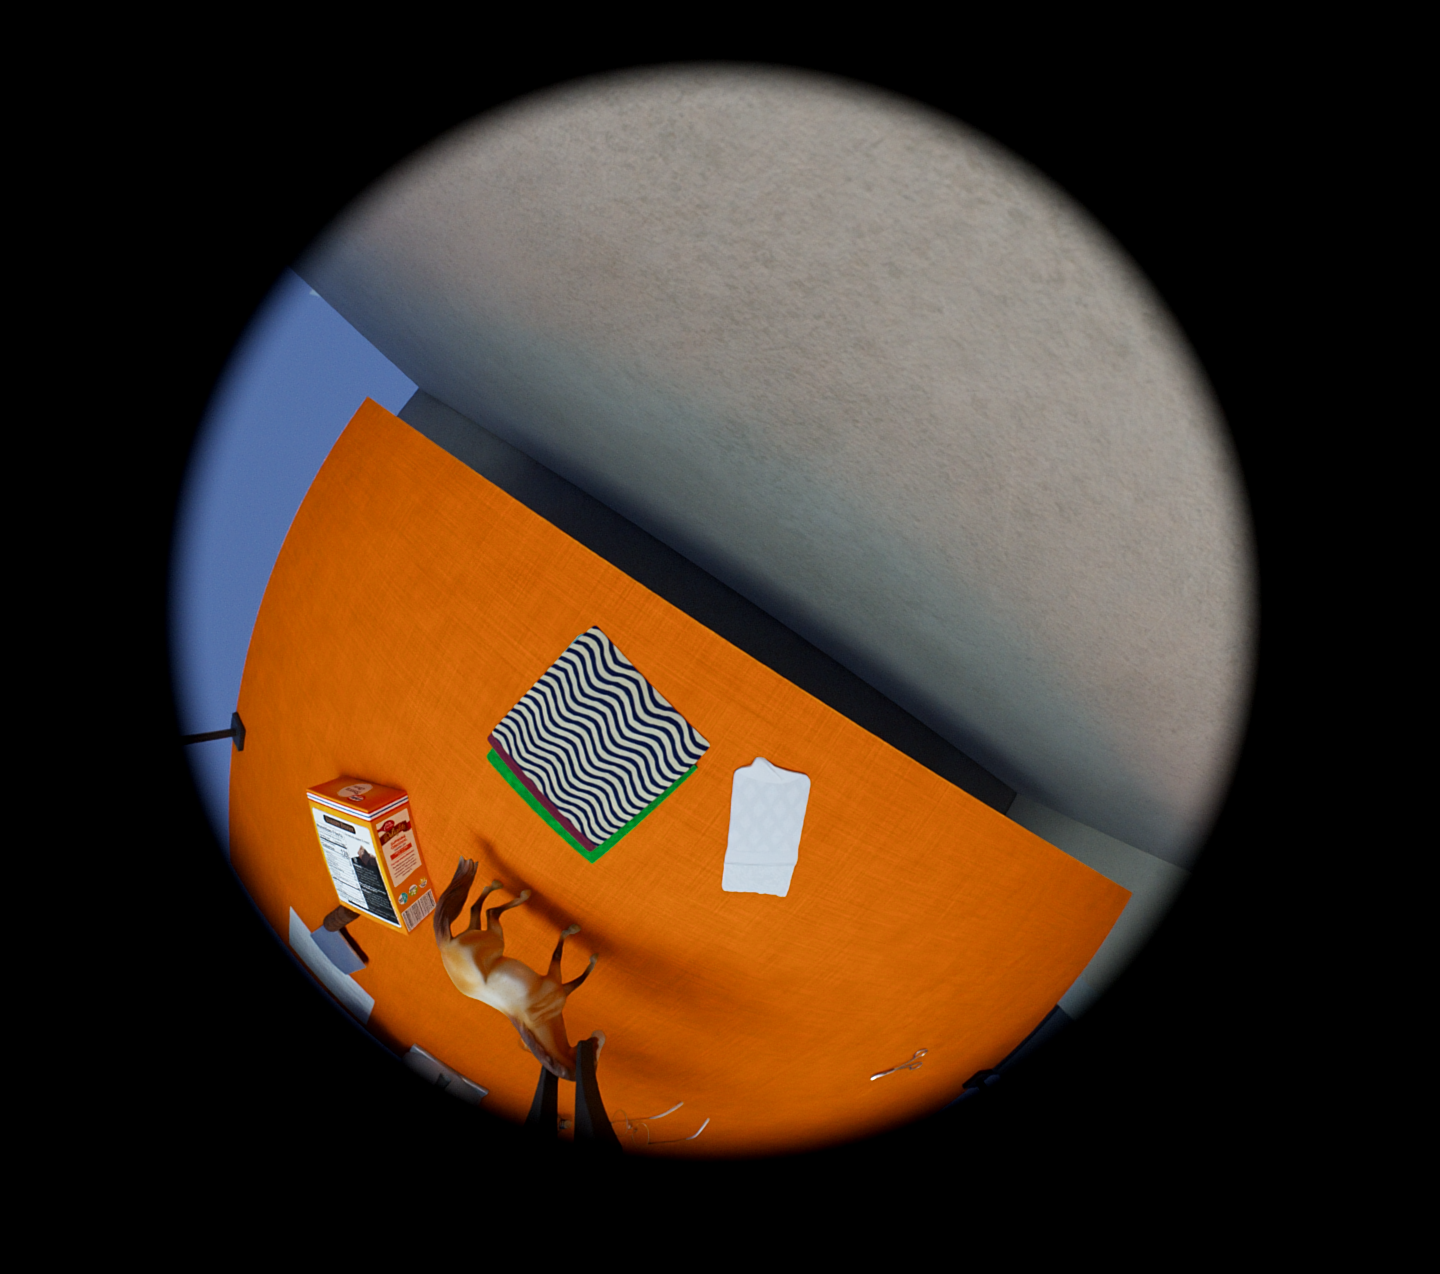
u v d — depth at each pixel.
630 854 0.265
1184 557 0.078
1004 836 0.268
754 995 0.245
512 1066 0.207
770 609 0.986
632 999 0.241
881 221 0.074
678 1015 0.239
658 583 1.082
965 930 0.253
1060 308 0.059
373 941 0.228
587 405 0.417
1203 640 0.086
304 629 0.279
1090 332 0.057
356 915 0.217
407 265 0.221
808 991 0.245
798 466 0.284
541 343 0.307
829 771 0.277
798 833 0.266
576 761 0.266
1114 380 0.062
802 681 1.056
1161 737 0.163
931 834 0.270
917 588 0.331
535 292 0.218
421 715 0.274
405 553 0.292
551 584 0.291
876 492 0.246
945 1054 0.216
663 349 0.231
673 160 0.079
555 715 0.270
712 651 0.287
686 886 0.262
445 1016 0.216
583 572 0.293
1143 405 0.058
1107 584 0.135
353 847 0.197
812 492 0.308
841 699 1.051
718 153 0.071
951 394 0.130
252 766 0.247
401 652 0.280
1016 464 0.134
